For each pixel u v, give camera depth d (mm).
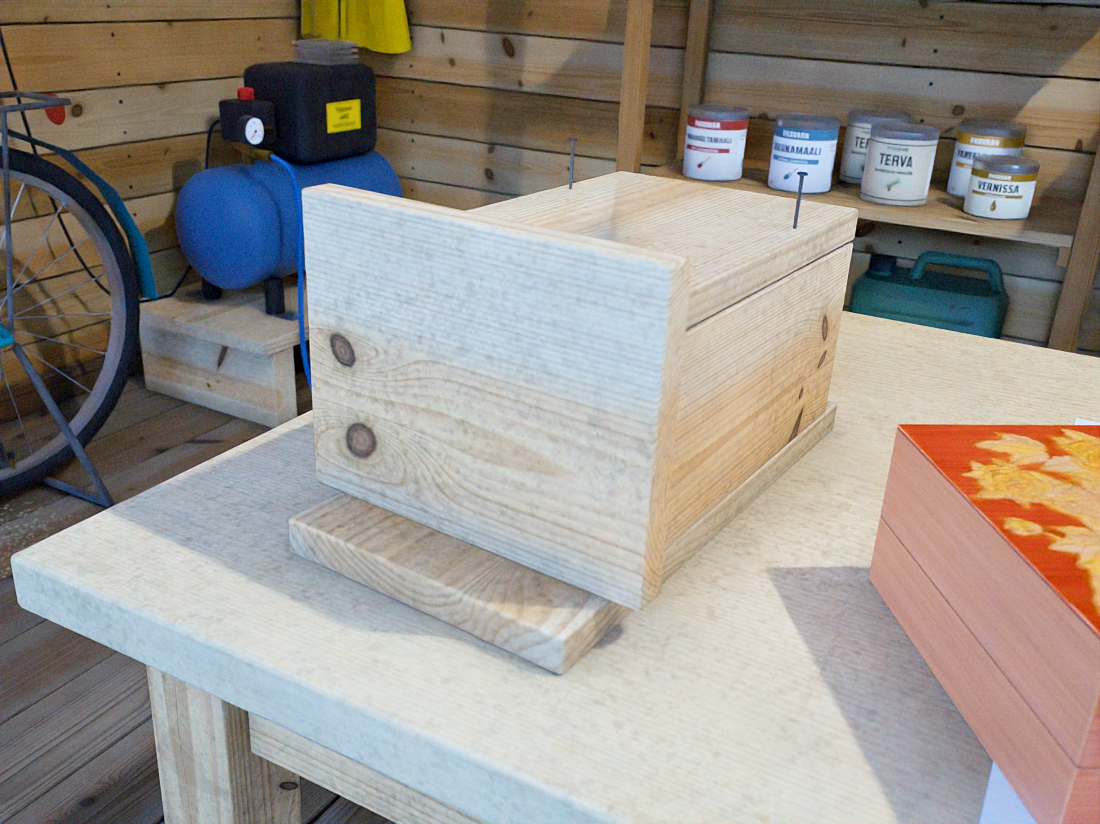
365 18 2451
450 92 2507
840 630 442
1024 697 353
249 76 2198
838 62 2060
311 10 2528
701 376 444
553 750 368
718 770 362
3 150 1598
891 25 1992
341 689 393
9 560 1668
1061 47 1872
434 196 2627
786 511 537
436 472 455
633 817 341
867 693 405
